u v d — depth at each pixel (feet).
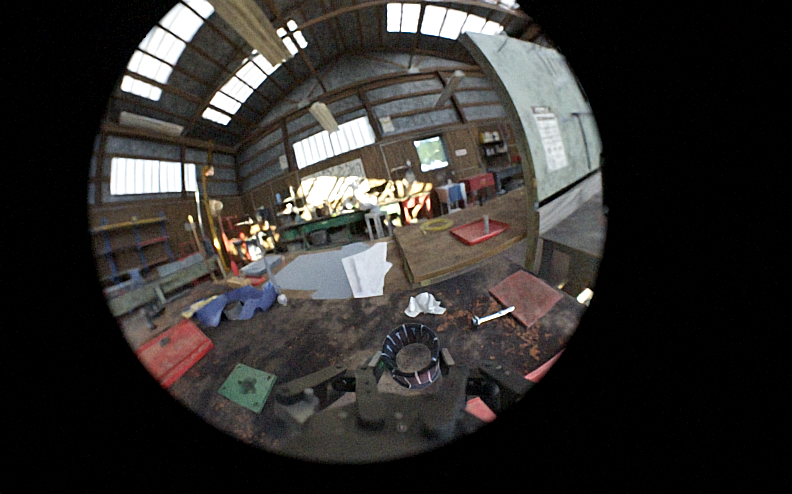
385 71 10.498
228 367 0.427
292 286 2.050
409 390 0.303
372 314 1.010
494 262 0.925
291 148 13.219
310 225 10.279
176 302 1.126
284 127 12.591
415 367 0.429
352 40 9.216
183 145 7.543
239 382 0.332
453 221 2.493
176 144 6.976
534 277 0.454
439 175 10.019
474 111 8.935
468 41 0.763
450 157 9.598
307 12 5.140
